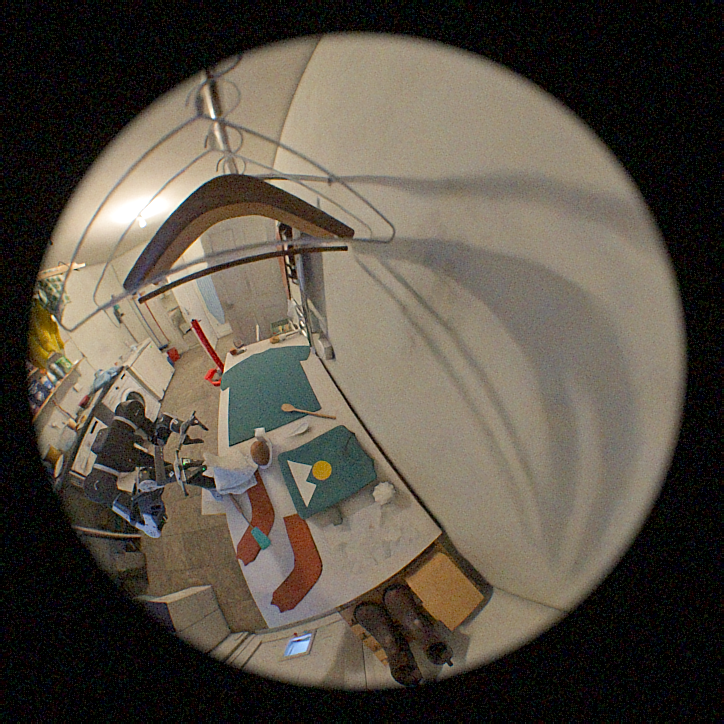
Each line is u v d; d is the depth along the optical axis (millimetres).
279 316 2006
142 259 74
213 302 2193
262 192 125
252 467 447
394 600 154
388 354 349
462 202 101
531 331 100
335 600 151
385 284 273
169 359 1836
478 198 85
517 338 116
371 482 488
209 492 524
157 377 1332
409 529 345
